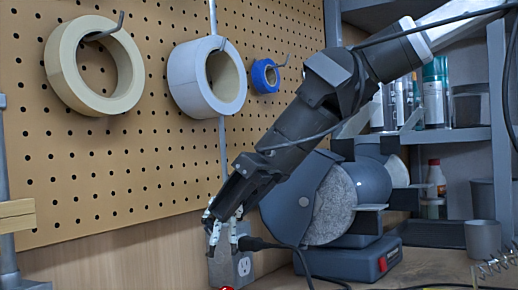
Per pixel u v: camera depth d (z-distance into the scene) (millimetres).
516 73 1507
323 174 726
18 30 472
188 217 714
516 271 806
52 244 526
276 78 833
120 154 575
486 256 879
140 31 609
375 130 1141
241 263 738
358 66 510
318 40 1052
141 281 632
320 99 521
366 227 738
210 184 718
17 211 347
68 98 490
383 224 1460
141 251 634
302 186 746
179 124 664
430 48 495
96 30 510
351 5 1124
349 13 1154
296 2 971
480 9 469
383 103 1127
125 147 582
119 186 572
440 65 1208
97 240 576
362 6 1110
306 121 537
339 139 751
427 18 489
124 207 577
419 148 1702
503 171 954
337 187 725
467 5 473
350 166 809
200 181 698
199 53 614
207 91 622
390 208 962
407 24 494
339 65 516
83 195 529
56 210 501
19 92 471
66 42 477
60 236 504
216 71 701
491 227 872
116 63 560
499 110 949
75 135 523
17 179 466
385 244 857
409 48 494
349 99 528
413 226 1397
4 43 460
